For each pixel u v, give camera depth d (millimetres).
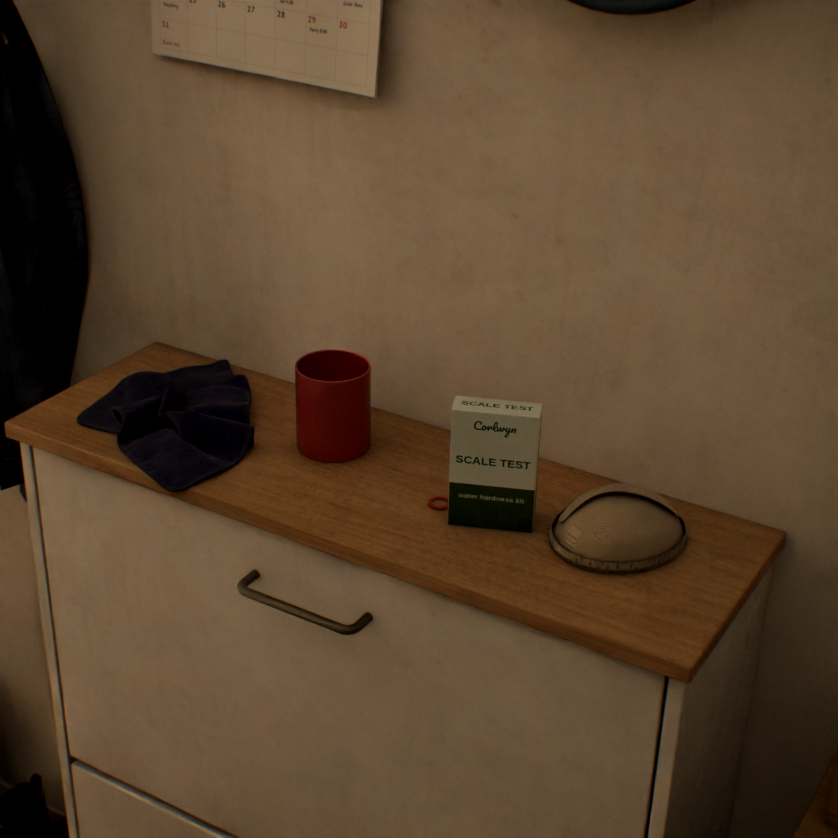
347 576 1419
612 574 1348
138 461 1513
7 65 1677
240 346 1718
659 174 1344
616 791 1344
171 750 1692
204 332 1741
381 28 1440
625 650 1255
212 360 1740
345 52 1451
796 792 1548
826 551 1411
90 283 1812
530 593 1317
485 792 1438
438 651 1394
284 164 1573
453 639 1377
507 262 1472
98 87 1672
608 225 1394
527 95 1384
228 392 1620
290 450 1546
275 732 1576
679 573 1352
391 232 1534
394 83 1457
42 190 1756
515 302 1486
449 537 1399
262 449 1547
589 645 1275
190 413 1526
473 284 1505
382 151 1498
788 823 1571
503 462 1376
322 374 1557
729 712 1447
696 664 1236
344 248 1576
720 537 1409
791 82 1245
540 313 1476
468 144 1440
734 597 1318
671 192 1345
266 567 1476
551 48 1351
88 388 1667
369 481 1491
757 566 1365
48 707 2249
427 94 1442
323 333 1641
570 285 1444
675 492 1476
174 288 1738
